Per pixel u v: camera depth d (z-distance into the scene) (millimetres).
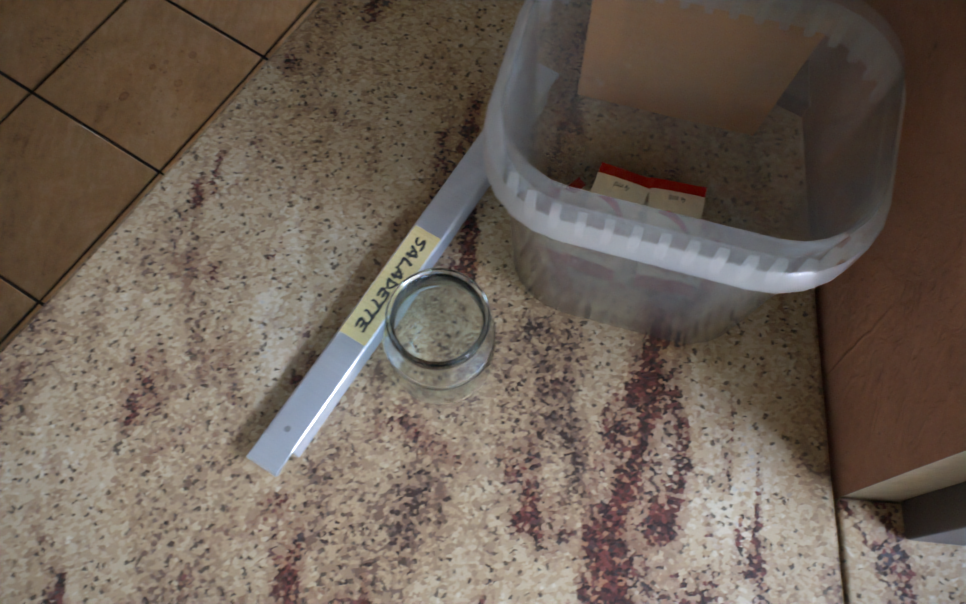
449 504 520
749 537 514
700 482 525
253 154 608
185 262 577
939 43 450
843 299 542
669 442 534
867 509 521
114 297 568
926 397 436
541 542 512
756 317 565
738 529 516
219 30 1744
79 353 554
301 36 645
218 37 1735
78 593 502
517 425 537
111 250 580
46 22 1743
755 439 535
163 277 573
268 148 609
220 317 563
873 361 496
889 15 510
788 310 567
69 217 1587
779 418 540
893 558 511
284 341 557
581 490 523
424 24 649
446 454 531
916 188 460
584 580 504
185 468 527
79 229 1578
